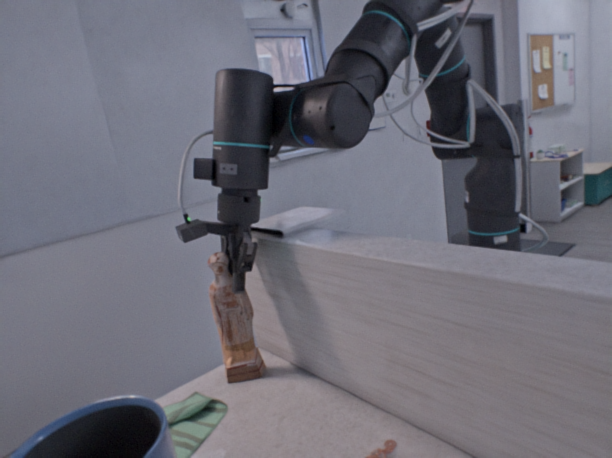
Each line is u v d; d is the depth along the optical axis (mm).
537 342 440
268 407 715
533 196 4626
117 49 1918
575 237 4019
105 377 1180
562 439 449
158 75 2042
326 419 663
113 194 1551
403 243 622
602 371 400
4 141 1335
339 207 2870
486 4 3791
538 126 4651
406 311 567
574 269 444
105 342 1172
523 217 1060
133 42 1958
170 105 2091
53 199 1433
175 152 2127
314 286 707
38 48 1369
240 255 722
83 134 1473
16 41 1332
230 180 704
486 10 3799
